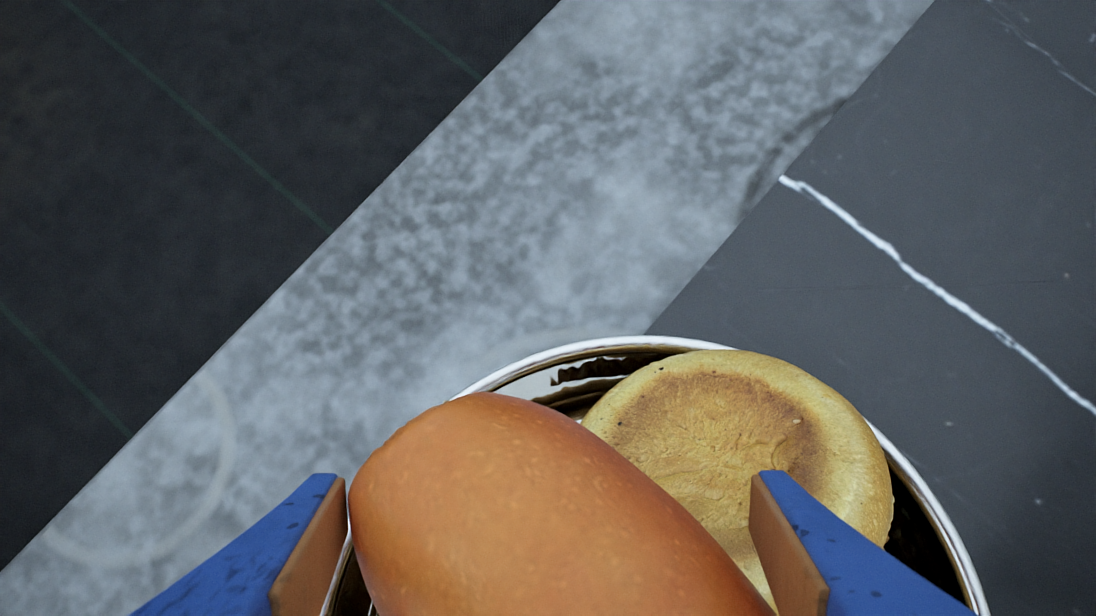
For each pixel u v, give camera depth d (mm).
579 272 286
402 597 118
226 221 1256
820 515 118
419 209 295
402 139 1278
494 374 240
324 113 1294
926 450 264
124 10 1357
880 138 291
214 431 278
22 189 1284
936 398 268
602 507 117
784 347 274
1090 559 254
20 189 1284
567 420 131
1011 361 270
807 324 276
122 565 268
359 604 241
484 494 116
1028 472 261
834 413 205
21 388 1203
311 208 1255
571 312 283
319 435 276
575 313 283
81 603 265
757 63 303
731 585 119
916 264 279
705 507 198
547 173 296
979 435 264
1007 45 298
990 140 289
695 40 307
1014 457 262
